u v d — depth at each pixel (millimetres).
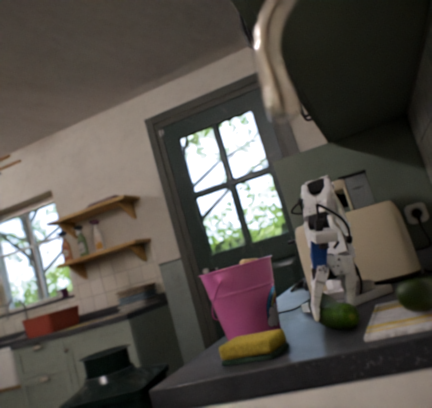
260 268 808
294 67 1036
